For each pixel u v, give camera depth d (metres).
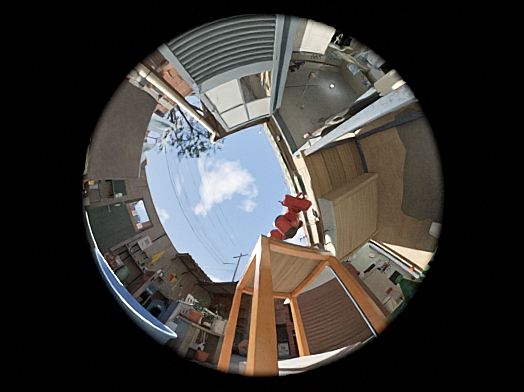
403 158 0.141
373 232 0.381
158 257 1.550
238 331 0.936
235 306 0.289
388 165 0.246
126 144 0.193
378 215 0.389
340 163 0.421
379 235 0.379
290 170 2.069
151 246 1.499
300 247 0.384
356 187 0.330
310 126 1.969
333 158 0.418
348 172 0.427
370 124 0.250
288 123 1.975
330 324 0.340
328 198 0.382
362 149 0.391
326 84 1.633
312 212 1.815
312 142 0.919
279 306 1.733
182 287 1.680
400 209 0.207
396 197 0.232
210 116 1.626
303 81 1.681
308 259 0.404
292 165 1.940
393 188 0.246
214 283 2.340
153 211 2.019
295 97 1.823
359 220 0.365
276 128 1.768
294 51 0.296
